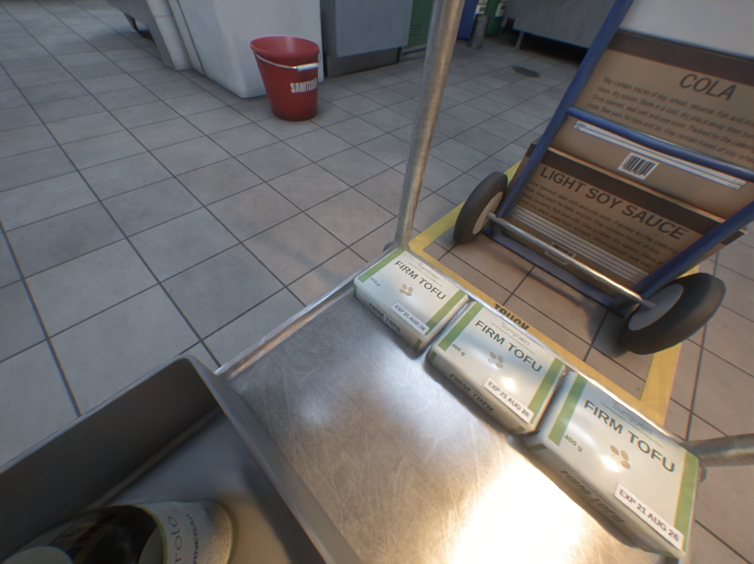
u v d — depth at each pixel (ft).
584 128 1.859
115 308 1.864
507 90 5.420
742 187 1.531
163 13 4.075
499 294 2.230
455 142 3.833
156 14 4.031
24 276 1.953
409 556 0.798
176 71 4.533
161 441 0.858
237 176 2.903
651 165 1.733
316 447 0.943
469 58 6.654
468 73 5.890
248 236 2.383
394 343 1.207
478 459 0.963
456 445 0.984
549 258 2.477
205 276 2.088
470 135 4.014
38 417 1.447
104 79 4.098
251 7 3.503
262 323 1.890
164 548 0.473
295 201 2.732
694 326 1.534
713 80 1.408
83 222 2.316
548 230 2.348
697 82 1.445
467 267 2.384
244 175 2.925
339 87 4.731
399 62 5.944
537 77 6.161
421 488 0.899
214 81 4.415
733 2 1.253
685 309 1.570
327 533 0.622
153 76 4.325
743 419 1.771
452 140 3.863
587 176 1.953
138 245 2.216
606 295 2.289
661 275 1.851
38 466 0.591
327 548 0.520
